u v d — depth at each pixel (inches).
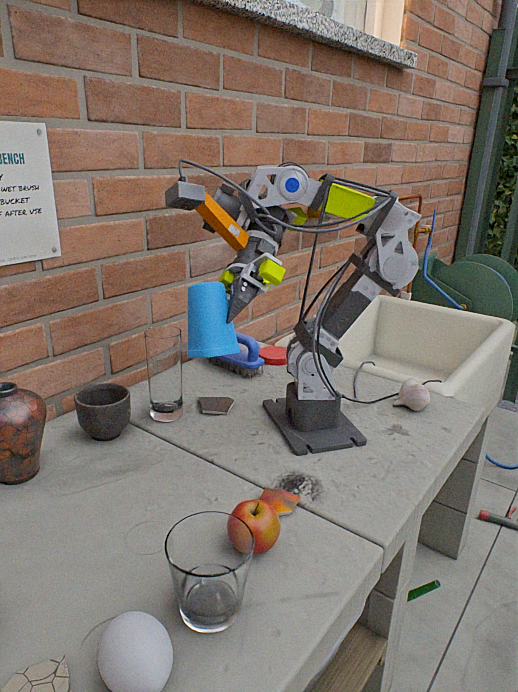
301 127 50.96
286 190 28.09
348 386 41.21
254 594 21.91
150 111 35.93
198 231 42.79
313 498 27.94
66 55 30.17
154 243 39.14
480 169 95.57
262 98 45.30
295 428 34.11
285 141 49.35
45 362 34.20
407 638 58.32
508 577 67.02
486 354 48.29
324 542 24.88
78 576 22.59
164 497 27.75
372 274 30.47
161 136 37.24
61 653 19.18
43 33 28.81
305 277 58.68
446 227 96.26
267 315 54.45
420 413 37.29
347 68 55.14
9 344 31.71
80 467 30.11
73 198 32.86
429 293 86.03
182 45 36.79
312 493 28.41
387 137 66.80
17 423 26.51
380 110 63.56
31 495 27.64
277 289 54.67
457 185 95.03
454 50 77.92
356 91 57.80
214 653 19.33
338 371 43.91
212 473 29.87
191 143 39.74
